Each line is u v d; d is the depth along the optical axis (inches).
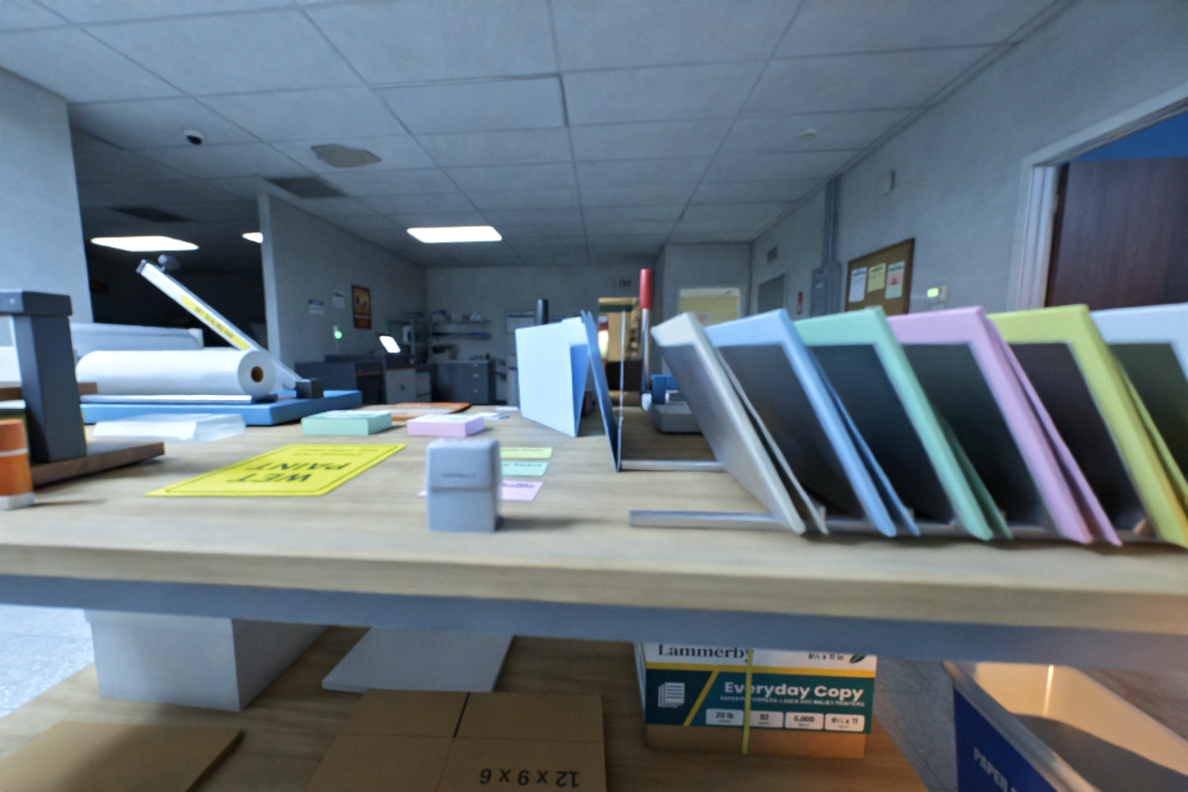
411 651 46.63
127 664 40.78
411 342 271.66
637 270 317.73
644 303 38.93
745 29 87.54
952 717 48.87
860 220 147.99
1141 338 14.22
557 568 13.41
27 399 21.30
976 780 35.43
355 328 239.06
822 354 17.97
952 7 82.12
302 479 22.52
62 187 109.48
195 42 90.64
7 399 20.96
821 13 83.46
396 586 13.99
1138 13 71.12
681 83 105.13
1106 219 86.38
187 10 82.16
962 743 36.66
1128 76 72.43
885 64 98.42
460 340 335.80
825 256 168.00
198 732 36.80
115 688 41.28
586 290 322.72
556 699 37.92
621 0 80.19
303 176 159.07
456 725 35.32
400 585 13.98
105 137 130.40
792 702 34.42
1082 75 79.41
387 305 274.25
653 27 86.91
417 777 31.01
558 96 109.55
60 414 21.93
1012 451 14.51
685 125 124.71
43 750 35.19
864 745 34.77
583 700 37.80
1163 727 30.58
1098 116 76.80
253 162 147.91
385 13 83.06
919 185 120.36
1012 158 92.95
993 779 33.76
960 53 94.86
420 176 160.23
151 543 15.06
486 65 98.26
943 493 14.73
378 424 36.14
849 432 14.60
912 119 121.92
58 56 94.75
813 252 181.09
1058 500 13.89
